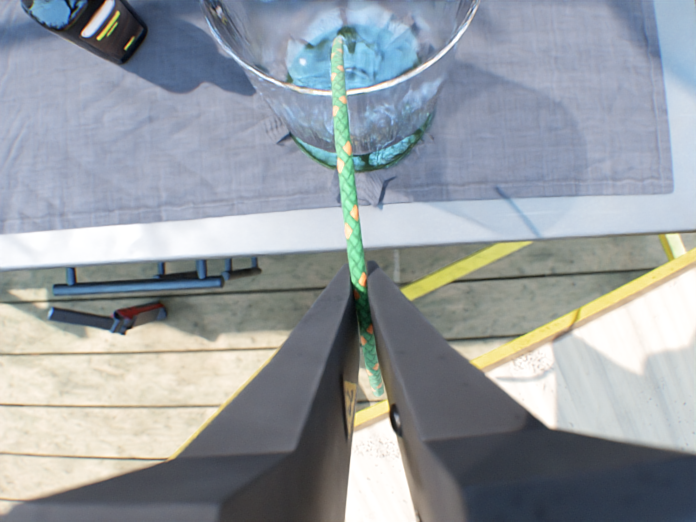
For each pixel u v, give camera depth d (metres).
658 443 0.291
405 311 0.089
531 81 0.305
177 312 1.242
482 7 0.306
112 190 0.321
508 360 0.300
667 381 0.290
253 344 1.233
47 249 0.326
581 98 0.304
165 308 1.243
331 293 0.099
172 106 0.318
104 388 1.257
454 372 0.071
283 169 0.315
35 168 0.324
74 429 1.264
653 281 0.311
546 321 1.195
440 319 1.208
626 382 0.291
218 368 1.239
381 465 0.300
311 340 0.084
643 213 0.305
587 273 1.190
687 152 0.302
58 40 0.321
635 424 0.291
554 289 1.192
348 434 0.093
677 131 0.302
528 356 0.294
